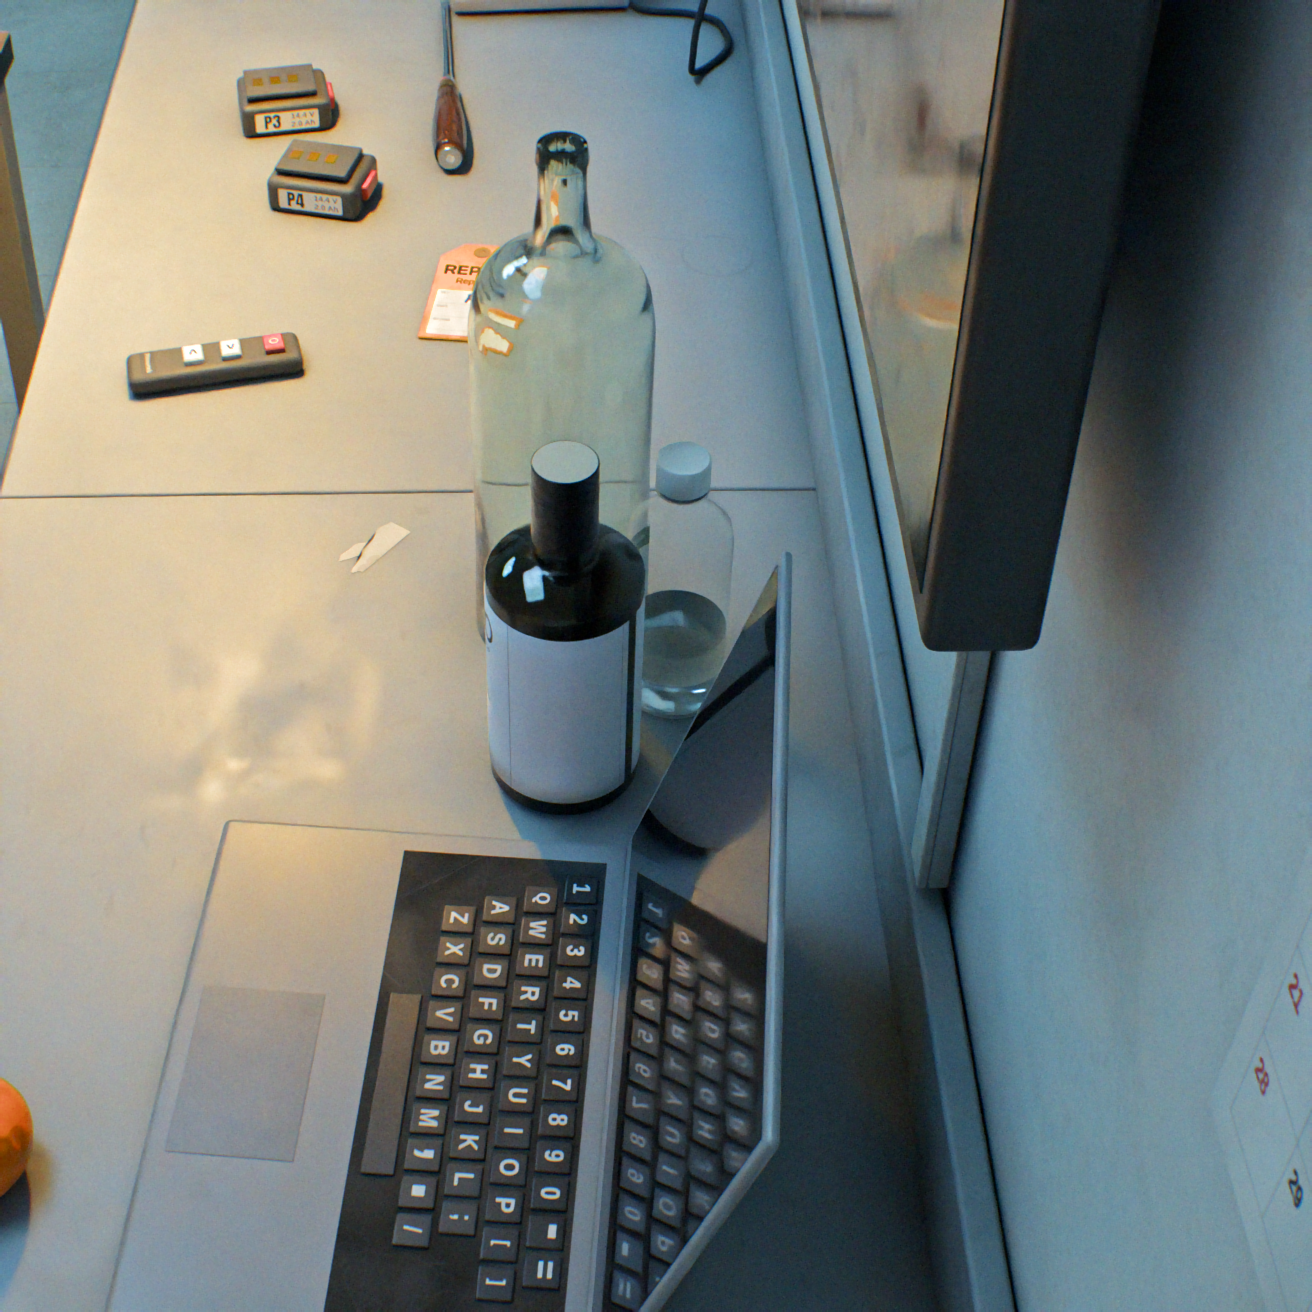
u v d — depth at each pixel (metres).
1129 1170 0.749
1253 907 0.617
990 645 0.715
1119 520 0.759
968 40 0.619
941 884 1.073
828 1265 1.024
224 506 1.401
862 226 0.827
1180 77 0.674
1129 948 0.750
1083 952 0.815
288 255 1.606
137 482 1.415
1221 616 0.645
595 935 1.141
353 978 1.116
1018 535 0.683
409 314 1.557
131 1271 0.988
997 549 0.687
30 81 3.588
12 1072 1.083
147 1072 1.087
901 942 1.108
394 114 1.756
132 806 1.215
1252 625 0.617
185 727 1.260
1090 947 0.804
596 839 1.210
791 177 1.556
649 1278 0.898
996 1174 0.973
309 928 1.138
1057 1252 0.855
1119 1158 0.763
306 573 1.358
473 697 1.286
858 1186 1.056
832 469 1.348
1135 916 0.743
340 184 1.626
